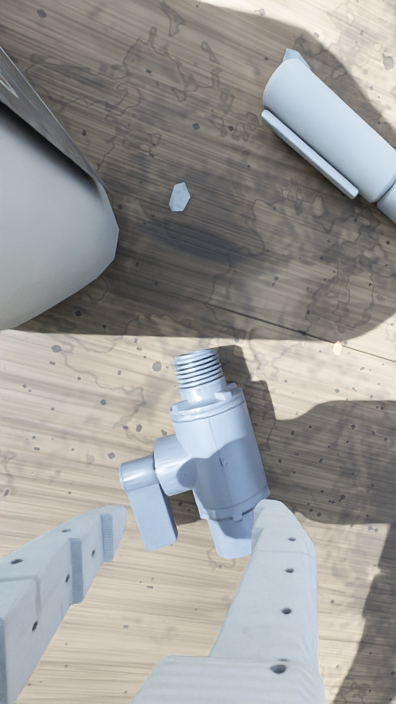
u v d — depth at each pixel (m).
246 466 0.128
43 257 0.084
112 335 0.134
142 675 0.147
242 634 0.059
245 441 0.129
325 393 0.152
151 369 0.138
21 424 0.131
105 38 0.126
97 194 0.111
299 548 0.082
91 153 0.128
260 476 0.134
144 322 0.136
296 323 0.147
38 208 0.074
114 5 0.126
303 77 0.123
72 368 0.133
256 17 0.135
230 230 0.139
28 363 0.130
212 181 0.137
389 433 0.160
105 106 0.128
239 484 0.127
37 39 0.122
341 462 0.156
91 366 0.134
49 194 0.078
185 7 0.130
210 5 0.131
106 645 0.144
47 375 0.131
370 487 0.160
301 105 0.124
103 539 0.091
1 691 0.063
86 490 0.137
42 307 0.115
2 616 0.061
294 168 0.142
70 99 0.125
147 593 0.145
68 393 0.133
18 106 0.071
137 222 0.133
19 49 0.121
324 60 0.141
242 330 0.144
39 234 0.077
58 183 0.083
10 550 0.134
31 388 0.131
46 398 0.132
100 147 0.128
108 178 0.130
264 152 0.139
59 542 0.078
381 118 0.147
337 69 0.142
